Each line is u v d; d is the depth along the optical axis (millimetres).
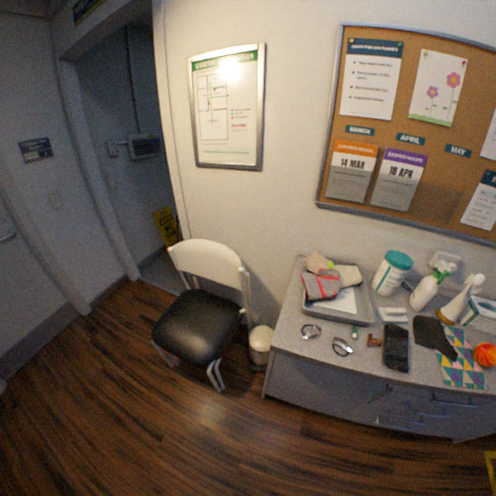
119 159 1483
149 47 1302
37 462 487
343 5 335
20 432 570
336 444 785
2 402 655
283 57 479
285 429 873
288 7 383
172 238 2373
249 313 1173
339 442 792
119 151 1458
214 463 714
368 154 532
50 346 1116
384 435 785
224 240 1018
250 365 1178
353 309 590
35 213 939
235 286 941
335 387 602
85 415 793
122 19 549
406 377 389
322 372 565
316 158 629
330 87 487
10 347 839
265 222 859
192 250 973
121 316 1484
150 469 644
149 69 1413
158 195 2070
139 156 1624
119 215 1641
